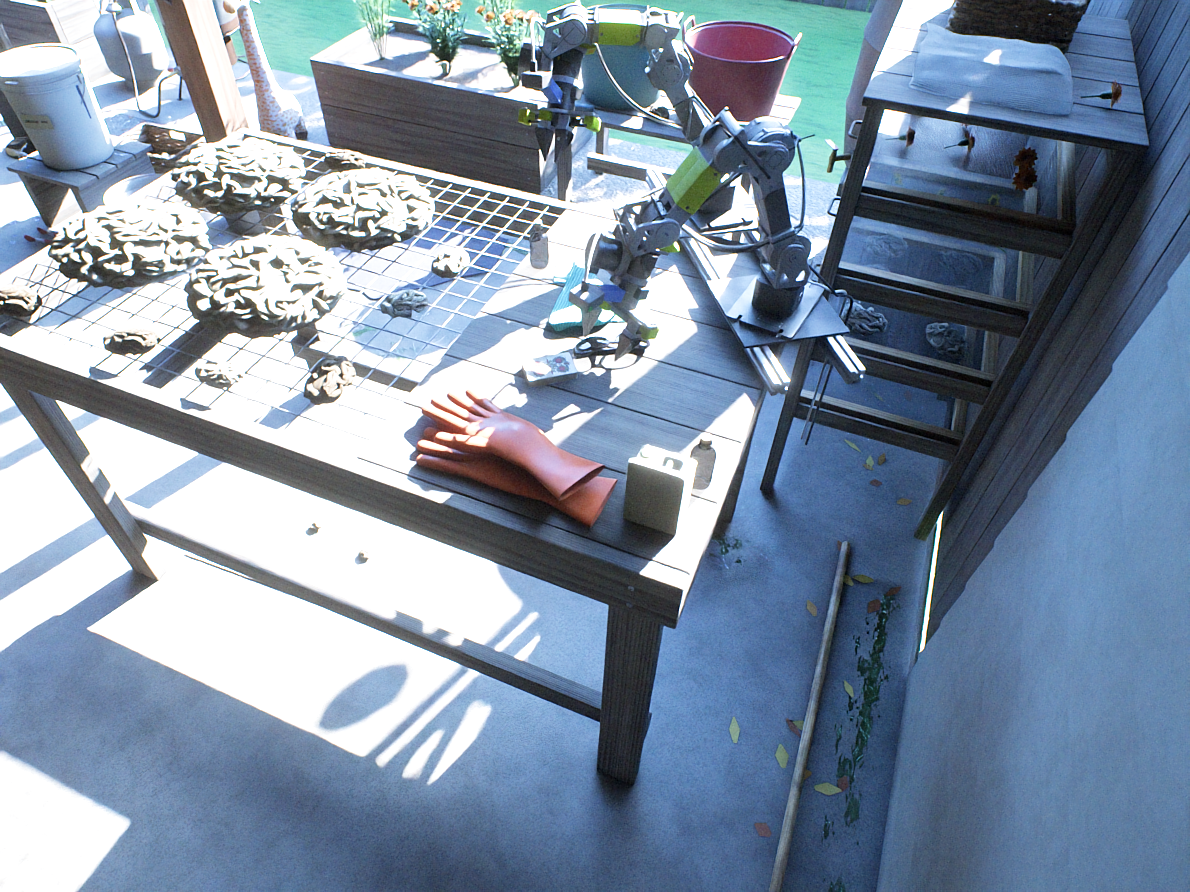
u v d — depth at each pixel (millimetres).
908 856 1443
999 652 1294
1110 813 804
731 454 1259
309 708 1842
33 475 2326
